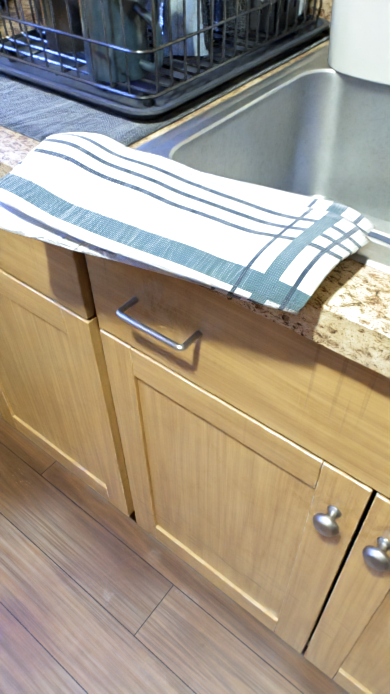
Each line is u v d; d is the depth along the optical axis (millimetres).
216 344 584
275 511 737
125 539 1240
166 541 1098
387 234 788
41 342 920
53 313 805
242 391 605
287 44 803
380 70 727
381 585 658
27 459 1395
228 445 713
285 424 590
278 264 401
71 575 1184
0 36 743
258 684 1035
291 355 516
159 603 1140
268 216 453
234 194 478
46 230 514
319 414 542
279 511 730
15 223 531
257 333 529
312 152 861
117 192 495
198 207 471
